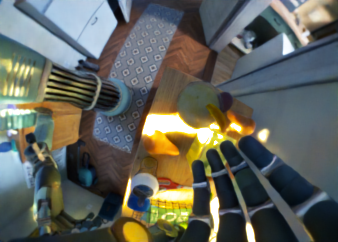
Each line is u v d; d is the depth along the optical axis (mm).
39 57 150
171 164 276
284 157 147
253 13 425
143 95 1117
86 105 475
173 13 1043
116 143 1132
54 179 112
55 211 72
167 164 275
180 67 1133
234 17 555
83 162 1090
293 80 144
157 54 1088
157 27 1050
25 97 142
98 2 510
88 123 1081
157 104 259
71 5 324
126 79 1082
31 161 100
